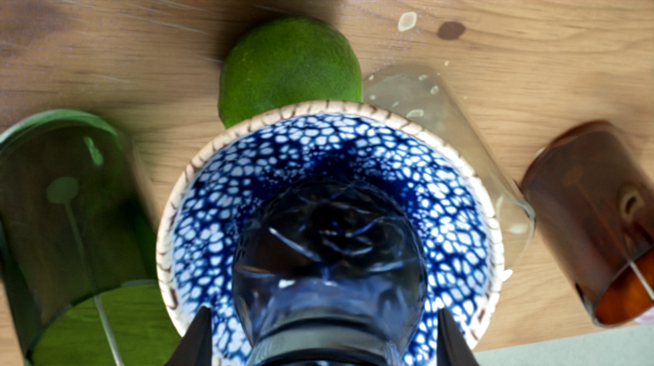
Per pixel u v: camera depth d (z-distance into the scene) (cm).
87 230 38.0
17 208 39.4
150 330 43.2
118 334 43.6
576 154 58.1
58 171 39.7
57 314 36.3
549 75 54.8
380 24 46.6
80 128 41.3
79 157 40.2
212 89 44.8
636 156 65.0
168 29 41.4
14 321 38.2
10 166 40.5
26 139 40.8
